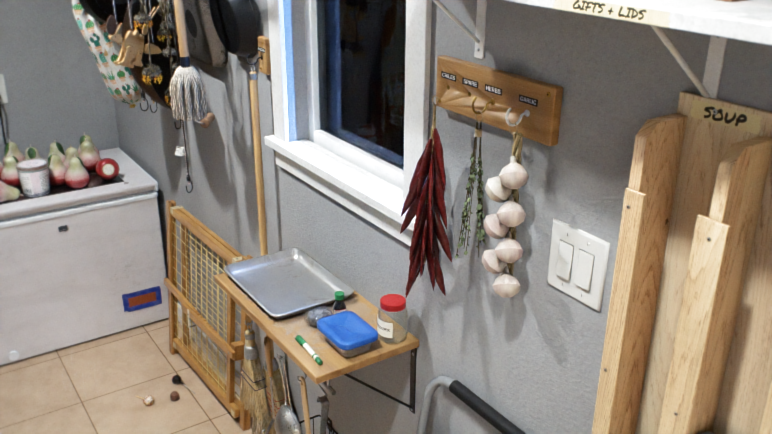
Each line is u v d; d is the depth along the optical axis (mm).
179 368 3203
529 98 1307
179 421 2884
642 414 1257
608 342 1163
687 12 795
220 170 2698
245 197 2555
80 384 3094
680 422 1079
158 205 3465
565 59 1247
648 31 1104
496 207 1474
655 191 1082
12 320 3158
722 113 1020
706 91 1031
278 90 2133
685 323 1035
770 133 971
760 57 973
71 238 3181
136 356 3283
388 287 1888
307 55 2106
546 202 1356
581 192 1281
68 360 3251
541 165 1347
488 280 1545
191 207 3066
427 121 1595
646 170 1054
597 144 1229
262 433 2175
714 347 1061
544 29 1271
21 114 3519
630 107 1159
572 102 1254
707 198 1068
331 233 2083
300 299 1989
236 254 2668
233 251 2690
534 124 1311
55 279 3201
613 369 1166
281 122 2161
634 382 1224
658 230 1119
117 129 3787
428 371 1815
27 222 3057
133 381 3116
